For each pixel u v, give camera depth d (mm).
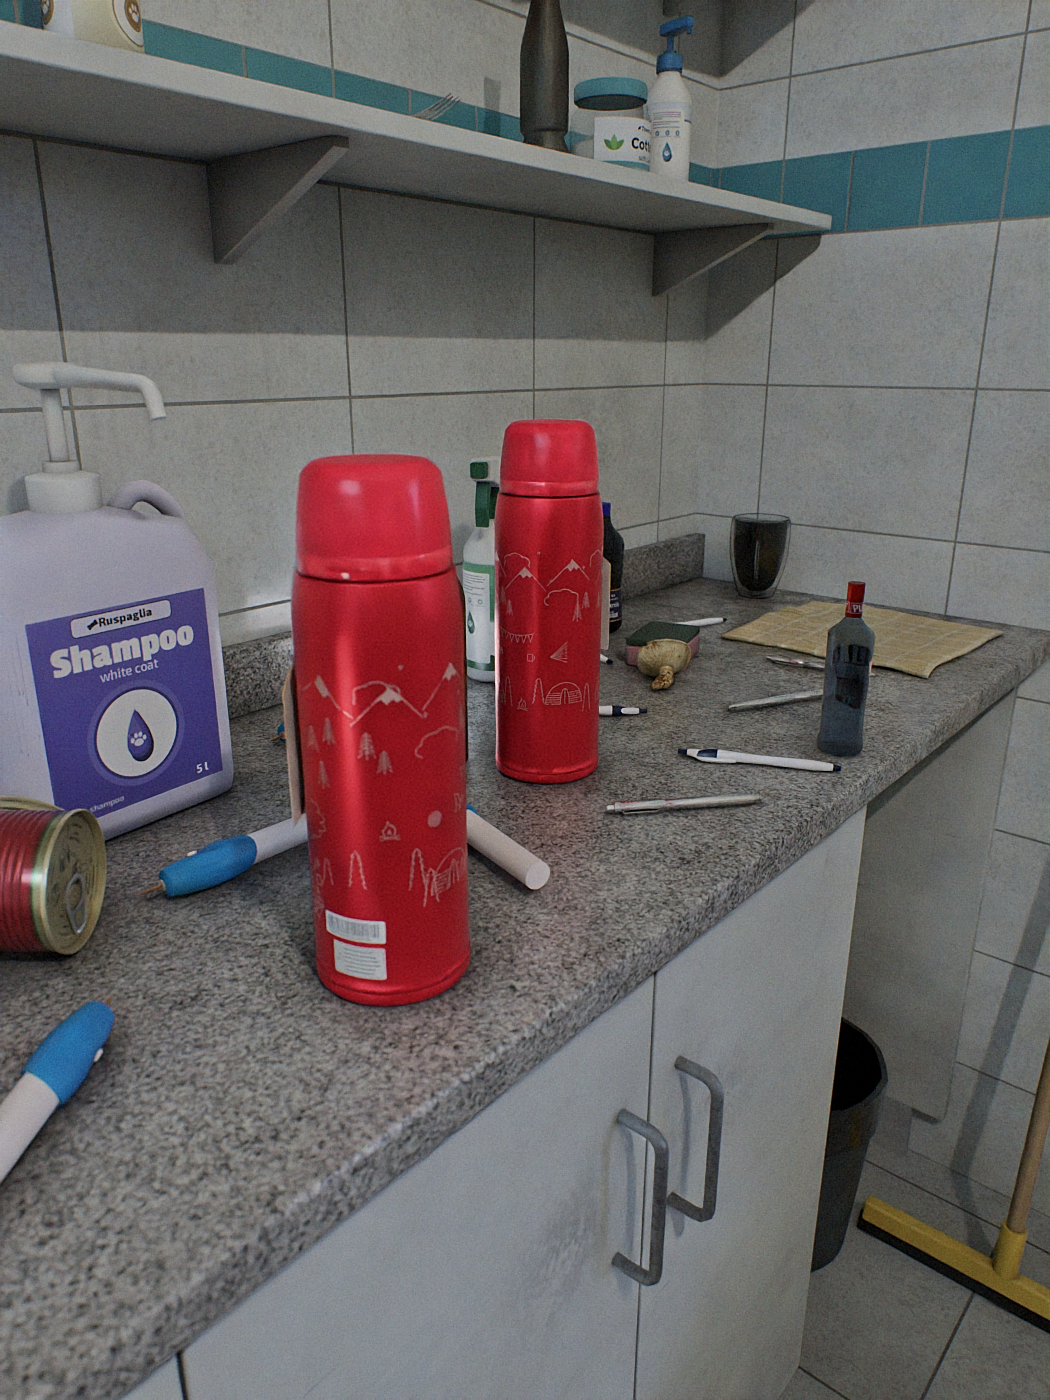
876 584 1462
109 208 826
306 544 489
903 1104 1622
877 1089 1357
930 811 1471
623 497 1466
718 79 1428
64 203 799
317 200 973
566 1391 715
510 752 847
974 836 1437
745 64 1401
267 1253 420
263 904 660
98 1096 489
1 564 648
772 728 972
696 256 1357
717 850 732
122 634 715
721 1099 721
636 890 677
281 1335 471
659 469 1522
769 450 1519
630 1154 714
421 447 1144
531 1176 615
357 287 1031
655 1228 688
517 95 1143
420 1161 525
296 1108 481
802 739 944
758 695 1067
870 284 1365
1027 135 1206
